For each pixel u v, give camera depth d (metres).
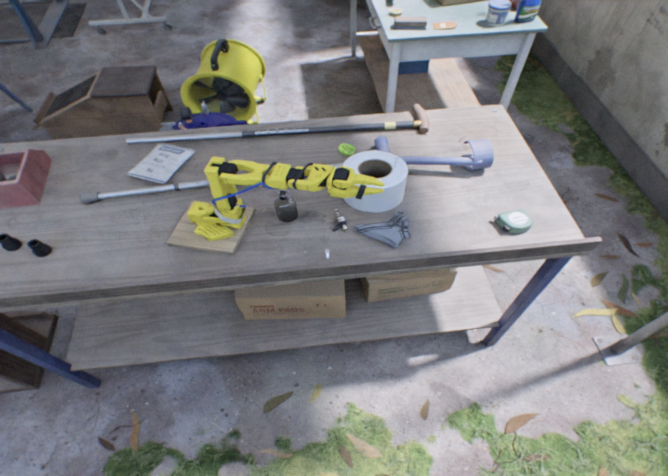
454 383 1.657
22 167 1.145
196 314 1.618
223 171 0.896
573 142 2.479
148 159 1.258
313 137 1.346
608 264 1.972
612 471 1.459
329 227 1.129
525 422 1.561
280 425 1.576
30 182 1.171
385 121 1.388
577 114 2.623
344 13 3.454
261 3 3.580
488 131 1.350
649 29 2.055
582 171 2.337
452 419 1.572
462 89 2.515
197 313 1.620
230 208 1.000
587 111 2.560
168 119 2.668
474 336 1.772
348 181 0.845
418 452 1.513
